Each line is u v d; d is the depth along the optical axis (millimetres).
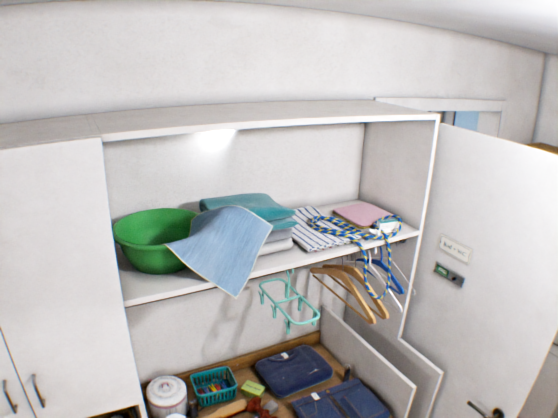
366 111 1294
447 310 1526
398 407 1514
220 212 1197
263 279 1715
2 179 766
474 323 1411
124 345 1047
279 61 1411
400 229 1449
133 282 1113
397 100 1715
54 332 935
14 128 958
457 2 929
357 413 1506
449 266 1493
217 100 1354
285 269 1250
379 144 1633
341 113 1220
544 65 2244
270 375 1714
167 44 1208
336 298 1977
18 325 881
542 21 984
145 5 1131
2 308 849
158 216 1326
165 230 1337
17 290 856
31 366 930
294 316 1881
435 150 1472
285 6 1346
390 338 1745
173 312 1556
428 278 1600
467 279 1421
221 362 1752
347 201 1779
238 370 1803
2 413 924
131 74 1188
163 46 1204
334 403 1576
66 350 967
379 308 1416
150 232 1320
